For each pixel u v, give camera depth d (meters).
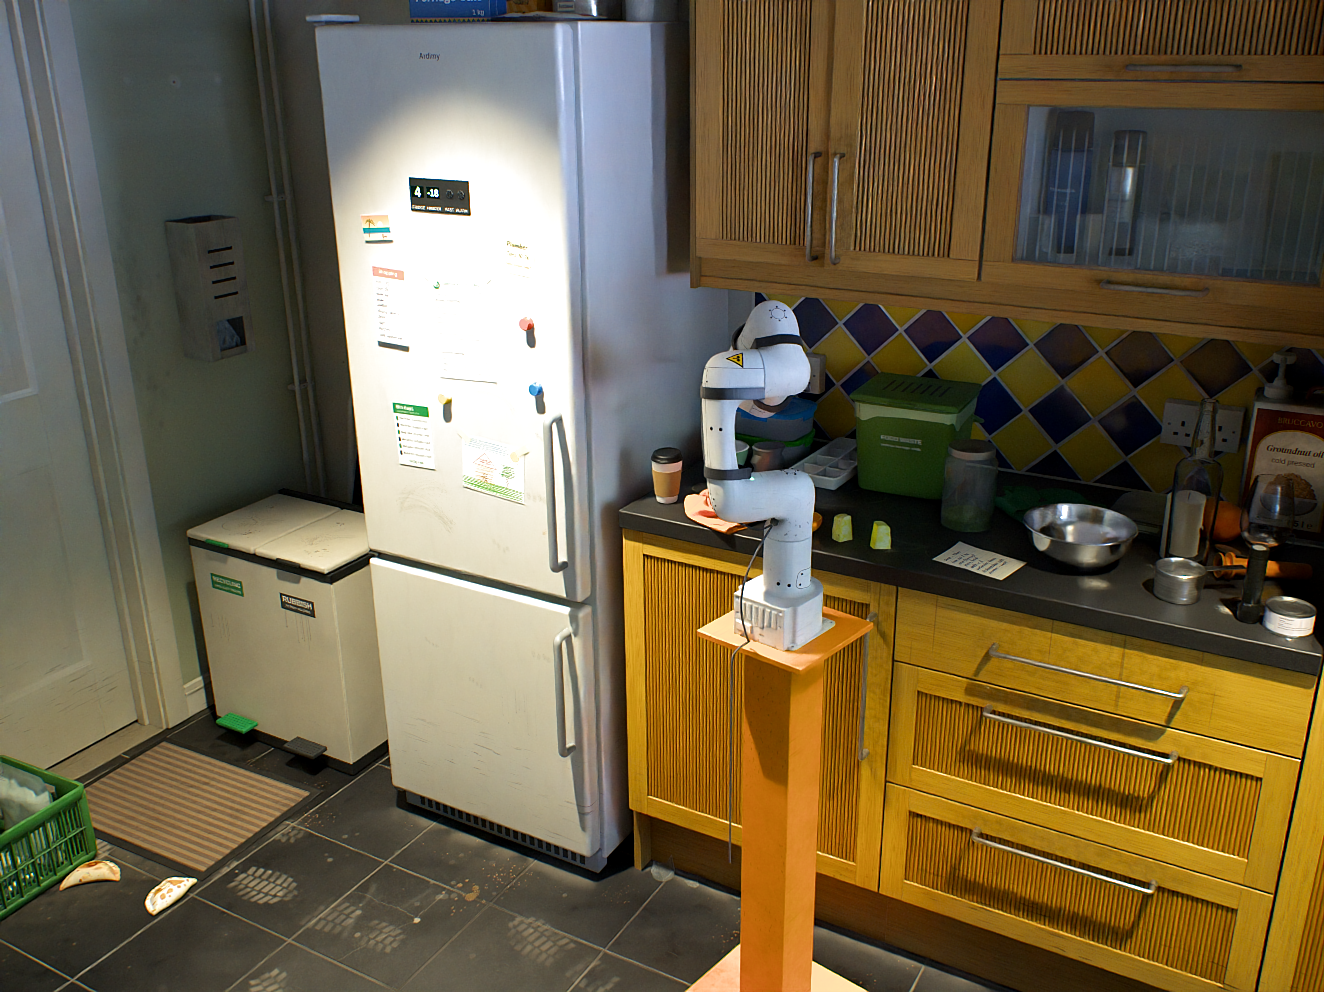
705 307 2.807
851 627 2.092
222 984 2.521
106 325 3.061
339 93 2.446
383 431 2.679
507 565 2.619
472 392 2.516
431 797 2.986
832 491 2.607
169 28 3.093
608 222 2.395
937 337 2.700
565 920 2.695
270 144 3.386
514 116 2.258
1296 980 2.117
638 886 2.800
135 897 2.778
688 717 2.615
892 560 2.265
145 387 3.210
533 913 2.717
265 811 3.072
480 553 2.648
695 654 2.553
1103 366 2.542
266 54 3.368
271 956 2.597
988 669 2.220
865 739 2.401
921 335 2.717
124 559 3.288
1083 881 2.263
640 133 2.442
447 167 2.370
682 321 2.723
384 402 2.650
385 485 2.728
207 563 3.252
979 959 2.510
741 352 1.944
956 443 2.379
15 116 2.883
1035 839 2.282
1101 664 2.110
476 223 2.377
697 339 2.799
